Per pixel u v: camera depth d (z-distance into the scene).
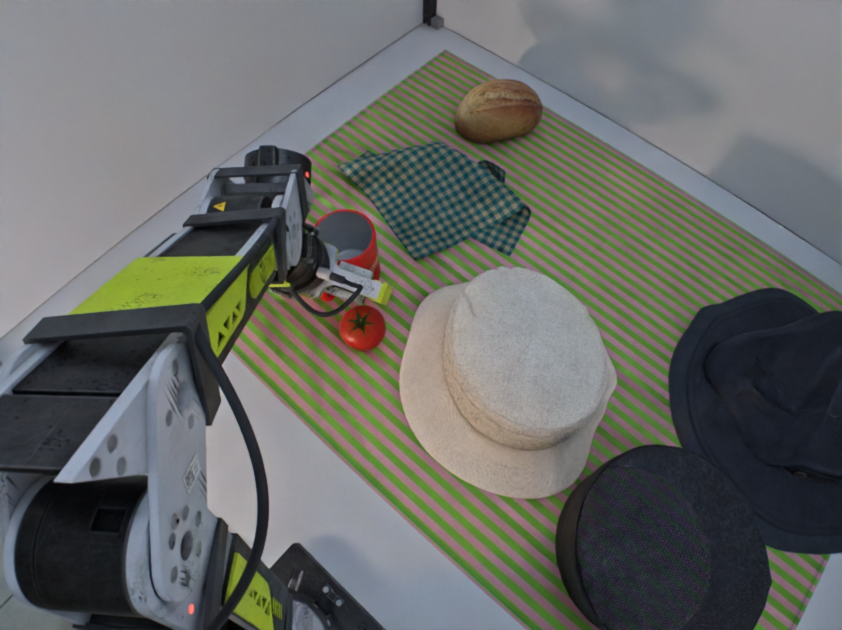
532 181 0.777
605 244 0.728
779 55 0.589
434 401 0.596
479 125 0.764
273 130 0.820
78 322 0.202
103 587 0.171
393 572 0.536
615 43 0.737
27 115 0.510
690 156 0.785
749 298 0.672
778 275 0.710
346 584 0.529
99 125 0.586
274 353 0.646
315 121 0.829
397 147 0.804
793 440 0.550
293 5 0.699
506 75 0.887
